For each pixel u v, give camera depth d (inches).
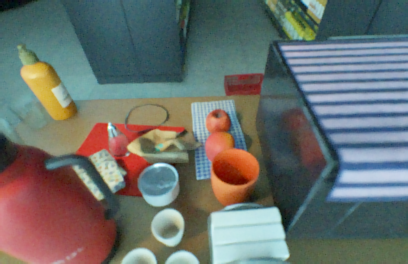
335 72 14.50
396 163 9.50
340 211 12.99
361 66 14.89
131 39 83.44
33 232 10.22
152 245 17.21
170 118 27.46
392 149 9.78
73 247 12.62
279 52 16.78
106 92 94.07
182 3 122.06
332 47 16.96
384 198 10.68
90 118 28.00
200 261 16.31
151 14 77.44
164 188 18.61
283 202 15.92
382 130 10.76
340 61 15.46
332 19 78.48
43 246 11.13
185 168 22.15
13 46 130.36
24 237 10.11
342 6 75.47
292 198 14.16
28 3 192.02
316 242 16.94
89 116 28.28
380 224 14.54
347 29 80.94
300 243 16.93
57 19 160.59
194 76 100.42
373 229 15.17
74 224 11.99
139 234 17.82
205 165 22.19
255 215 13.94
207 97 30.19
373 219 13.97
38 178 10.08
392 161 9.51
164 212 16.68
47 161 10.59
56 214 10.75
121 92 93.68
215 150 20.74
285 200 15.49
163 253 16.78
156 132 24.11
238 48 118.26
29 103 90.55
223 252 12.81
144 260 15.76
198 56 113.59
